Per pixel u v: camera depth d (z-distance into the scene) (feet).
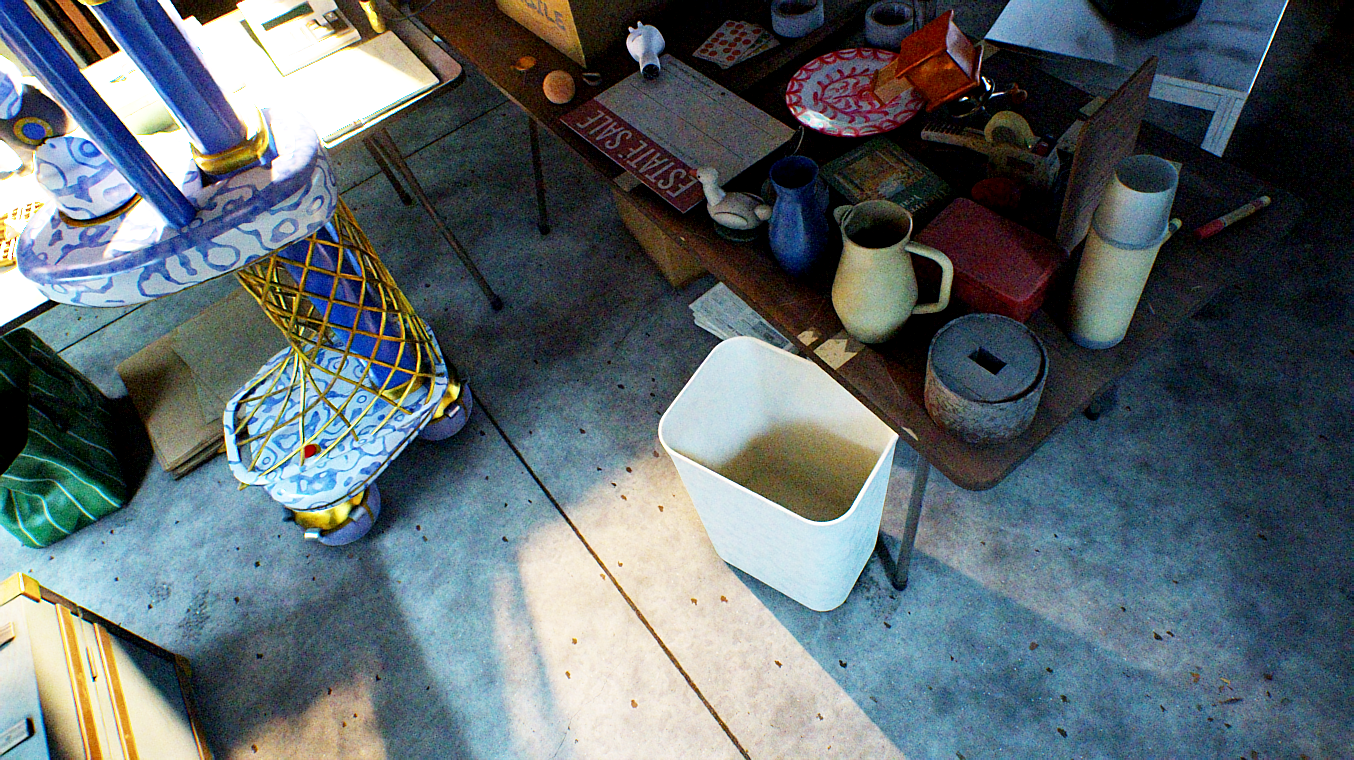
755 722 5.625
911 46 5.026
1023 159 4.593
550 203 8.987
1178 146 4.821
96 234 4.677
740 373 5.715
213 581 6.865
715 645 5.965
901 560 5.771
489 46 6.489
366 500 6.586
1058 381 4.031
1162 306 4.196
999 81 5.381
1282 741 5.121
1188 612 5.634
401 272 8.693
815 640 5.884
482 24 6.693
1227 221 4.389
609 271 8.270
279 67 6.590
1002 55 5.530
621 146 5.427
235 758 5.991
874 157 4.990
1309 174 7.708
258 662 6.394
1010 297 4.087
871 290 3.970
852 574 5.735
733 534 5.637
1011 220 4.674
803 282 4.628
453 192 9.329
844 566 5.341
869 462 5.692
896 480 6.509
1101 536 6.021
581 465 7.004
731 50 5.970
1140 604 5.709
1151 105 8.539
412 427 6.556
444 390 6.566
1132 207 3.419
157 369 8.036
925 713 5.505
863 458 5.700
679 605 6.175
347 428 6.306
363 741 5.929
